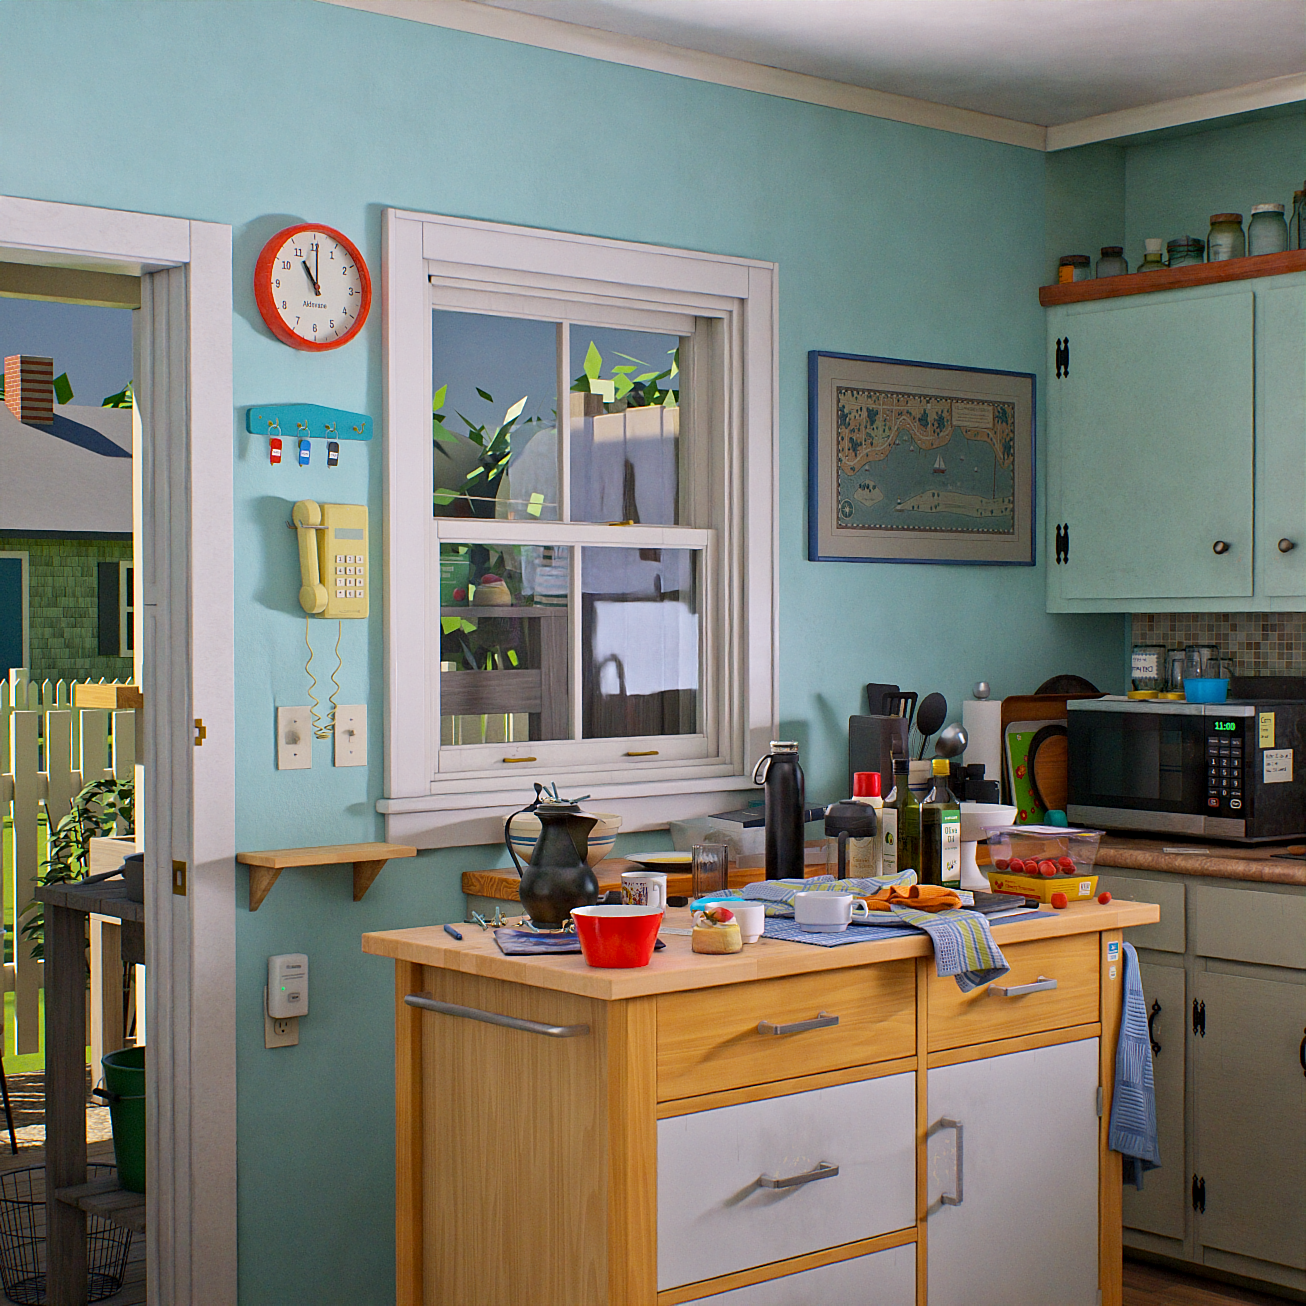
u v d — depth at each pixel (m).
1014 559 5.387
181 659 3.978
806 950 3.512
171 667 4.005
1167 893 4.845
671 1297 3.356
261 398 4.063
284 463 4.095
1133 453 5.270
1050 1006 3.921
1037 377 5.459
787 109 4.906
